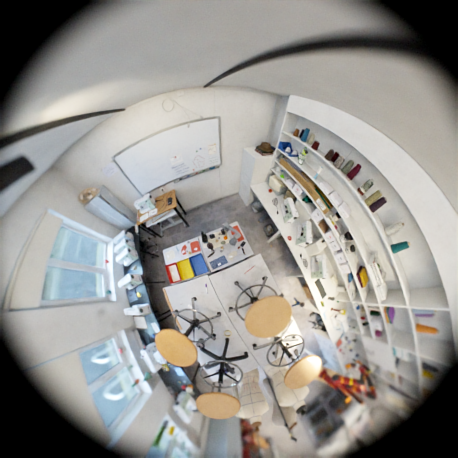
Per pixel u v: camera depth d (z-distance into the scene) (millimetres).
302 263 1463
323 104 444
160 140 982
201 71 233
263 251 2289
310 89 287
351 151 597
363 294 576
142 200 1408
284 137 1308
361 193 578
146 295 1064
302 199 1528
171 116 794
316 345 987
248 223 2598
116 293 786
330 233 1133
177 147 1224
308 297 1670
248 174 2057
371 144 288
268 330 429
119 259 1029
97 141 392
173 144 1147
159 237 2234
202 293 1029
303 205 1504
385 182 356
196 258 1466
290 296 1781
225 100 865
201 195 2461
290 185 1647
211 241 1606
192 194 2292
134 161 969
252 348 669
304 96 513
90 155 419
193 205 2620
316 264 1361
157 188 1621
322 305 1033
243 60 144
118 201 1201
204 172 1944
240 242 1620
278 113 1223
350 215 899
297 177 1414
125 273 1152
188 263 1420
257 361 552
